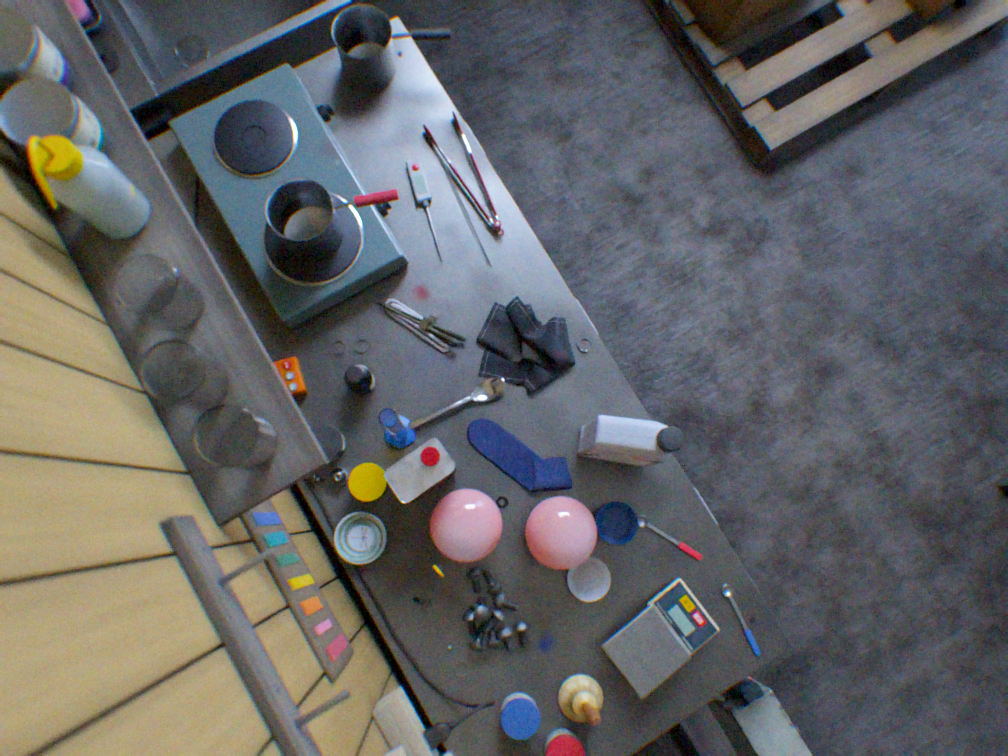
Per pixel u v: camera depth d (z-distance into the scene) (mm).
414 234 1513
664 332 2394
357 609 1413
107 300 944
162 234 962
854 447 2369
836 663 2256
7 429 567
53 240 921
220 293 954
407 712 1107
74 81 985
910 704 2249
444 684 1375
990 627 2301
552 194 2449
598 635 1406
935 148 2558
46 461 597
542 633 1400
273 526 1136
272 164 1431
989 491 2372
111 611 563
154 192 970
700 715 2012
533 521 1330
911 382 2416
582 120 2498
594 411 1475
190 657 645
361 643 1288
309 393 1448
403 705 1107
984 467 2384
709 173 2494
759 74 2425
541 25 2546
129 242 957
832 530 2322
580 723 1378
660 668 1359
